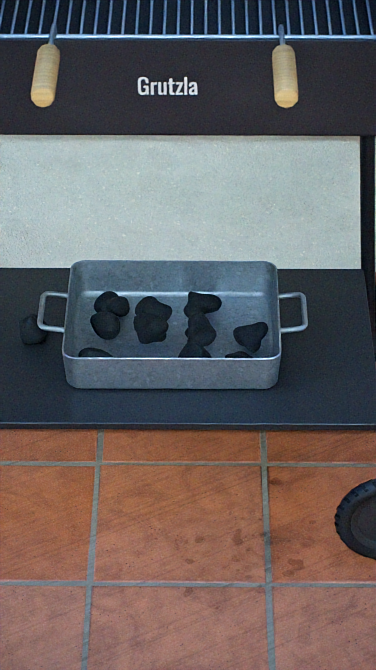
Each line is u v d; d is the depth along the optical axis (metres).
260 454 2.619
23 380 2.421
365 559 2.443
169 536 2.480
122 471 2.588
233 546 2.464
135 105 2.047
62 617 2.358
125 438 2.647
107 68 2.017
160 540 2.473
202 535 2.481
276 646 2.316
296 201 2.701
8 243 2.754
